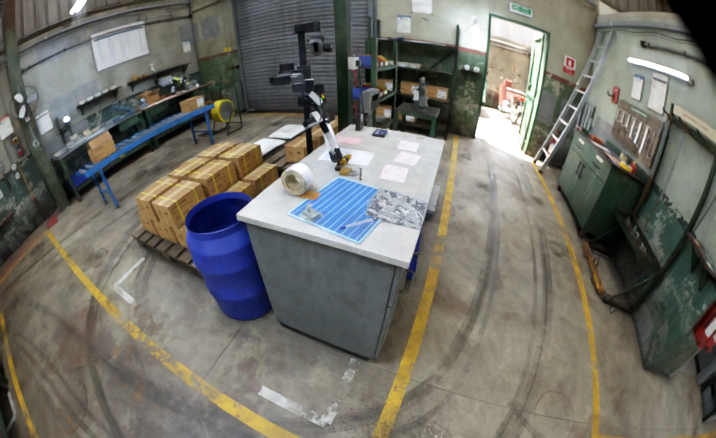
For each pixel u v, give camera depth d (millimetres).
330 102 4178
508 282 1547
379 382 1185
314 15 3087
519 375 1099
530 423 904
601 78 1509
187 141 4027
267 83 4350
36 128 1914
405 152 1220
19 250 2281
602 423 740
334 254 833
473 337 1302
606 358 1007
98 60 2535
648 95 716
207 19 3647
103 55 2564
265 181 2088
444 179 2529
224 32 3810
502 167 2817
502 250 1764
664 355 653
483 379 1125
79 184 2956
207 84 4431
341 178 1028
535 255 1707
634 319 1114
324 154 1218
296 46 3616
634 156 1203
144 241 1825
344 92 1512
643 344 917
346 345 1225
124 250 1996
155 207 1550
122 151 2386
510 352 1203
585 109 2130
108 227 2305
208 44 4109
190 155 3456
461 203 2210
